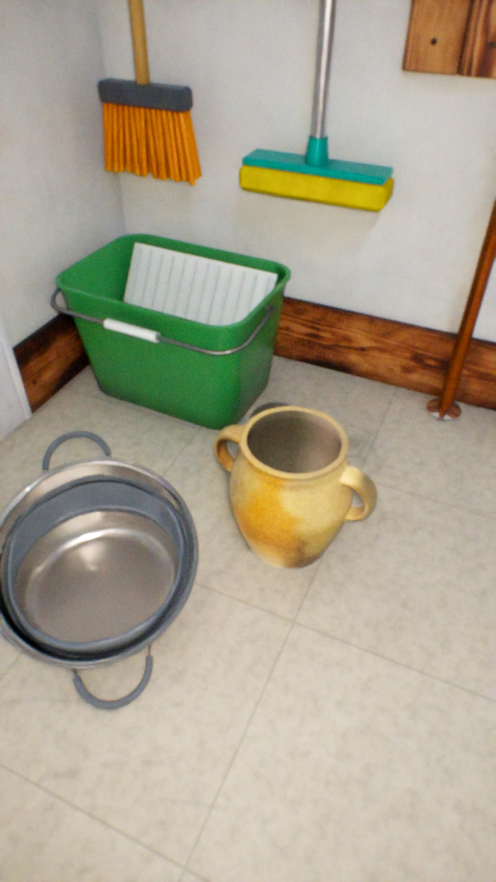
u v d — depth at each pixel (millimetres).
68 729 696
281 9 903
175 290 1154
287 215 1100
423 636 790
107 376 1133
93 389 1196
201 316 1139
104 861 599
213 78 1006
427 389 1186
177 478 1009
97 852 605
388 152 963
